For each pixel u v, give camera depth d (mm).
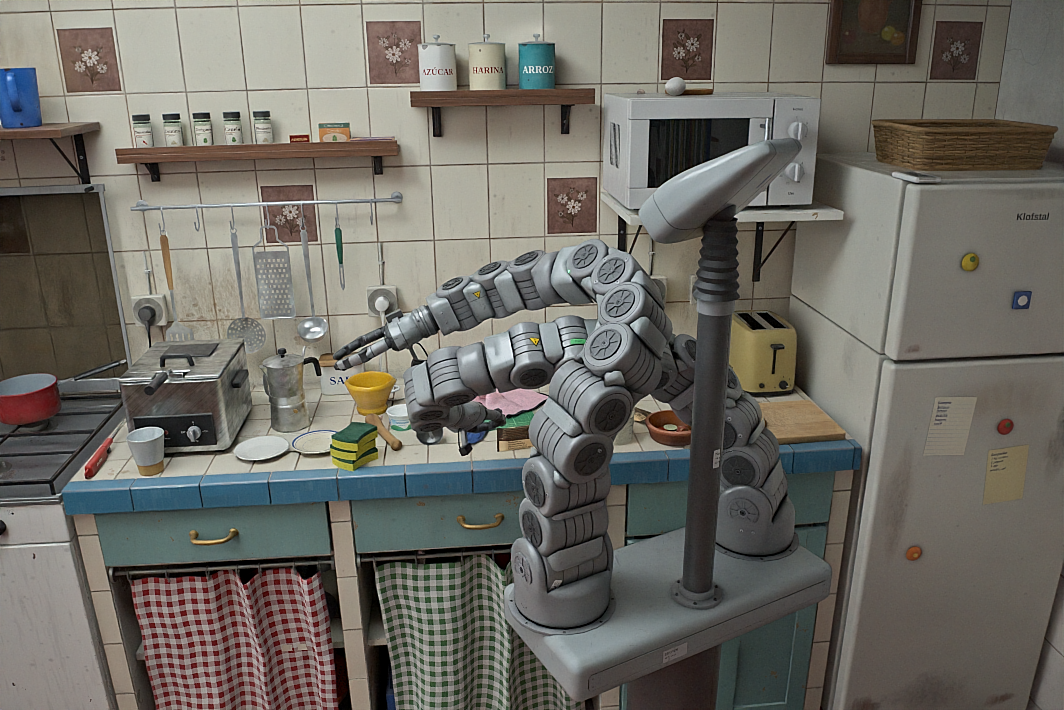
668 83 2001
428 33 2125
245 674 2081
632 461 1916
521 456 1942
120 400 2332
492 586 2051
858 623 2096
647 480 1935
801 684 2208
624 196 1992
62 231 2193
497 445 1958
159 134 2138
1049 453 1985
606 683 1325
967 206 1754
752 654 2166
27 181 2142
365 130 2188
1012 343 1874
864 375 1995
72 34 2038
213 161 2175
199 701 2054
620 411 1268
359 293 2331
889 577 2057
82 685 1978
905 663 2157
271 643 2046
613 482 1927
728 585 1482
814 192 2225
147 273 2245
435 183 2253
